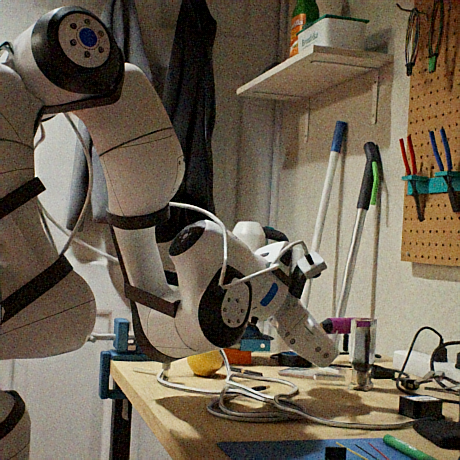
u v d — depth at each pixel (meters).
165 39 2.461
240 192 2.549
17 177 0.910
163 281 1.158
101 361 1.486
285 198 2.461
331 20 1.803
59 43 0.920
